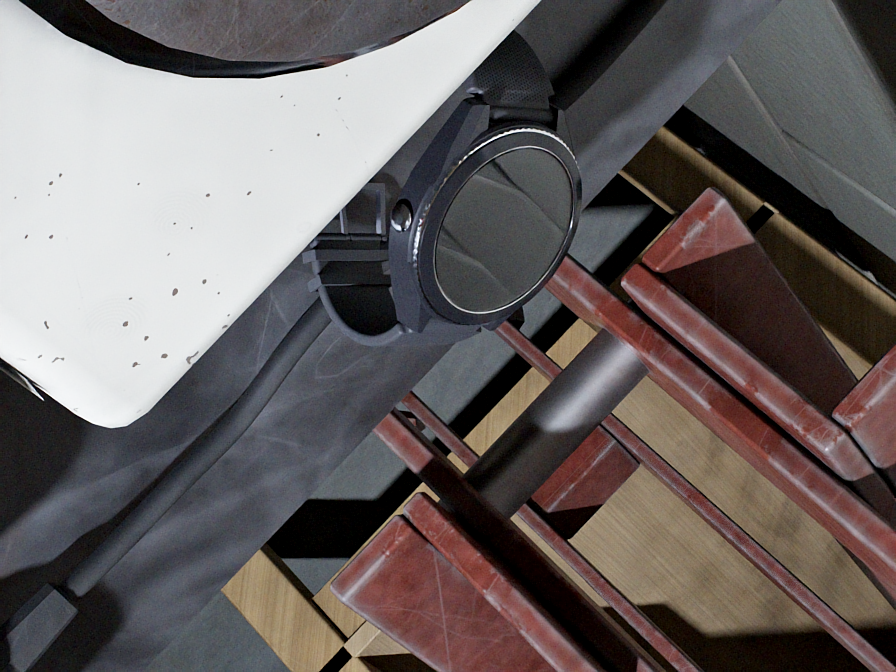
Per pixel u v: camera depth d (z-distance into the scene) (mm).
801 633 2275
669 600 2089
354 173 444
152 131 408
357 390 574
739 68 1718
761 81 1680
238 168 425
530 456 783
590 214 2073
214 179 423
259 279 445
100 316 425
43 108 391
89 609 559
